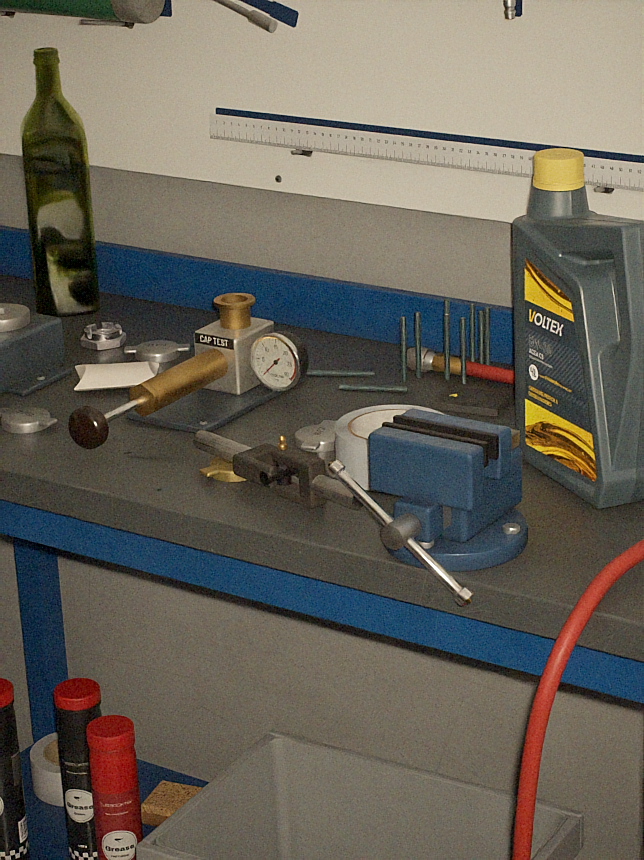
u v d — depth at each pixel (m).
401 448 1.695
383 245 2.249
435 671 2.406
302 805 2.400
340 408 2.081
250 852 2.368
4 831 2.432
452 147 2.104
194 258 2.386
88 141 2.393
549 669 1.616
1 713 2.382
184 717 2.666
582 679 1.713
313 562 1.784
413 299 2.226
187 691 2.647
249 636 2.554
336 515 1.832
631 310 1.744
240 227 2.351
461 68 2.085
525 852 1.680
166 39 2.281
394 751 2.483
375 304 2.256
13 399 2.139
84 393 2.149
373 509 1.686
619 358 1.774
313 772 2.379
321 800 2.384
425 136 2.135
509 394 2.079
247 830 2.358
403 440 1.694
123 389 2.156
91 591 2.685
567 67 2.019
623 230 1.731
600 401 1.797
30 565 2.627
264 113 2.240
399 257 2.242
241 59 2.233
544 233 1.837
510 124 2.075
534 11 2.019
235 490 1.893
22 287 2.507
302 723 2.553
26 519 2.024
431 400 2.094
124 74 2.330
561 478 1.872
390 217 2.232
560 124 2.044
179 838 2.236
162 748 2.708
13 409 2.082
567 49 2.012
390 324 2.254
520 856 1.682
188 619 2.603
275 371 2.090
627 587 1.676
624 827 2.327
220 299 2.112
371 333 2.272
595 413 1.797
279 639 2.528
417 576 1.725
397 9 2.104
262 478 1.862
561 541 1.764
